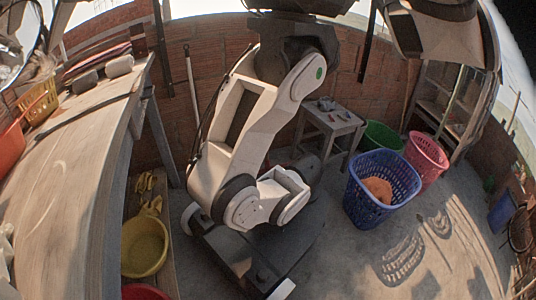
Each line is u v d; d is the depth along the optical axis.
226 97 0.403
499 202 0.685
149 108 0.811
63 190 0.168
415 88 1.297
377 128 1.476
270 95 0.343
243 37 0.811
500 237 0.697
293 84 0.333
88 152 0.209
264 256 0.775
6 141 0.184
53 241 0.126
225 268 0.738
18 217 0.141
